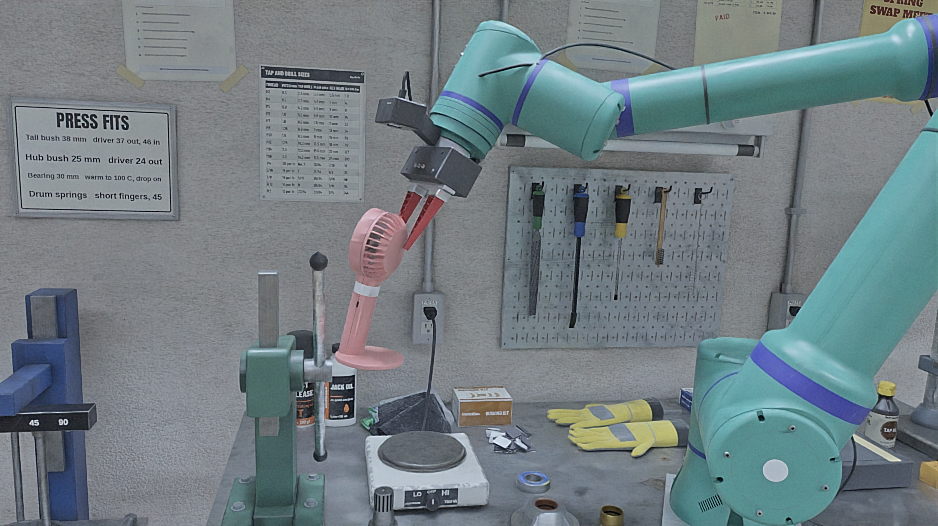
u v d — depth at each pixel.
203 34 1.449
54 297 1.320
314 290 0.908
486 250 1.638
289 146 1.516
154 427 1.570
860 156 1.770
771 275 1.783
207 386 1.576
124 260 1.498
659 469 1.374
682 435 1.475
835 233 1.795
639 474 1.349
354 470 1.318
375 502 0.993
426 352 1.654
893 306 0.850
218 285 1.542
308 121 1.515
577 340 1.718
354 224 1.572
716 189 1.695
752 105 1.003
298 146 1.520
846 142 1.756
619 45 1.609
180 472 1.598
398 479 1.183
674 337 1.764
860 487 1.314
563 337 1.710
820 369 0.867
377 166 1.560
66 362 1.315
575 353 1.723
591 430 1.520
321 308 0.928
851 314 0.866
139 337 1.531
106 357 1.526
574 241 1.653
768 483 0.891
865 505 1.263
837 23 1.697
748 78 0.990
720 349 1.127
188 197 1.500
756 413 0.885
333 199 1.553
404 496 1.158
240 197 1.519
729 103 1.004
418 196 0.999
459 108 0.933
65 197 1.449
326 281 1.583
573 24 1.582
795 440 0.875
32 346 1.292
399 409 1.457
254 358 0.934
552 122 0.934
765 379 0.907
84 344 1.513
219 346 1.565
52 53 1.406
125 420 1.556
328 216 1.559
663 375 1.777
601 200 1.647
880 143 1.774
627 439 1.456
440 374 1.670
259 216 1.533
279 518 1.063
